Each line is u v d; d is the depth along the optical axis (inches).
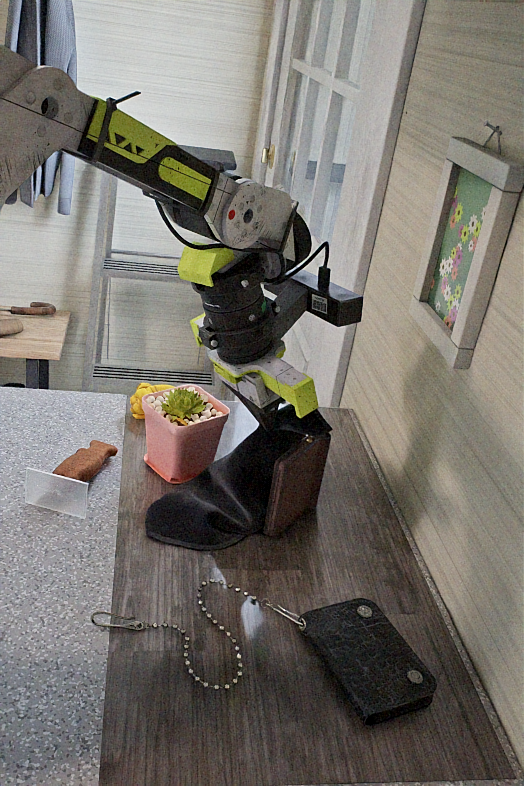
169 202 22.94
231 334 26.16
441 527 29.81
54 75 16.48
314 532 31.59
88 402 38.81
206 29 81.34
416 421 33.11
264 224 24.43
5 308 88.47
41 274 92.20
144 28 80.56
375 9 43.25
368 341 40.60
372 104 40.27
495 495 25.65
